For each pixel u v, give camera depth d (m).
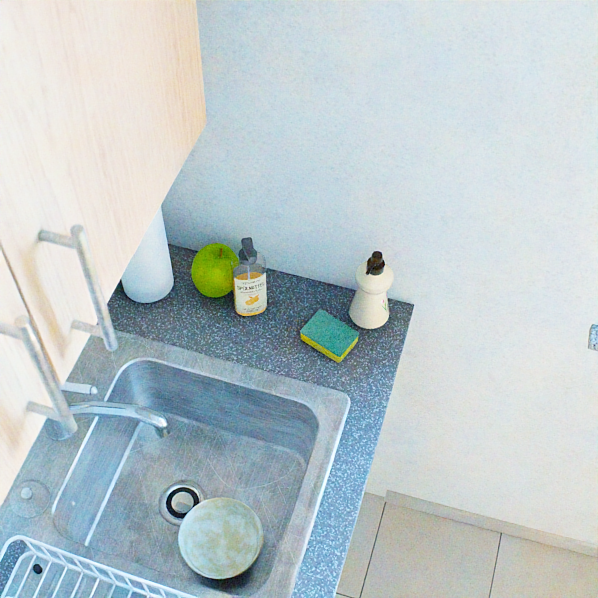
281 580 1.179
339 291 1.510
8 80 0.544
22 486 1.259
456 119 1.136
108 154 0.736
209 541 1.384
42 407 0.692
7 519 1.232
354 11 1.048
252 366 1.411
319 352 1.428
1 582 1.171
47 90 0.599
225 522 1.396
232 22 1.122
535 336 1.461
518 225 1.259
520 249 1.299
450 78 1.084
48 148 0.625
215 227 1.502
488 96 1.087
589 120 1.063
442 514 2.153
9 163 0.574
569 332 1.422
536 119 1.091
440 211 1.290
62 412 0.673
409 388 1.731
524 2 0.958
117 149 0.753
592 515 1.938
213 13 1.119
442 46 1.048
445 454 1.913
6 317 0.625
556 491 1.895
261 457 1.490
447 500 2.108
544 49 1.001
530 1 0.954
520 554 2.101
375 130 1.200
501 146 1.148
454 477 1.992
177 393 1.476
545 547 2.111
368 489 2.200
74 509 1.321
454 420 1.778
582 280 1.309
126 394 1.447
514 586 2.048
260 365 1.412
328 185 1.323
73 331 0.756
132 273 1.422
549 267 1.310
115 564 1.192
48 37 0.580
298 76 1.164
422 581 2.061
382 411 1.357
